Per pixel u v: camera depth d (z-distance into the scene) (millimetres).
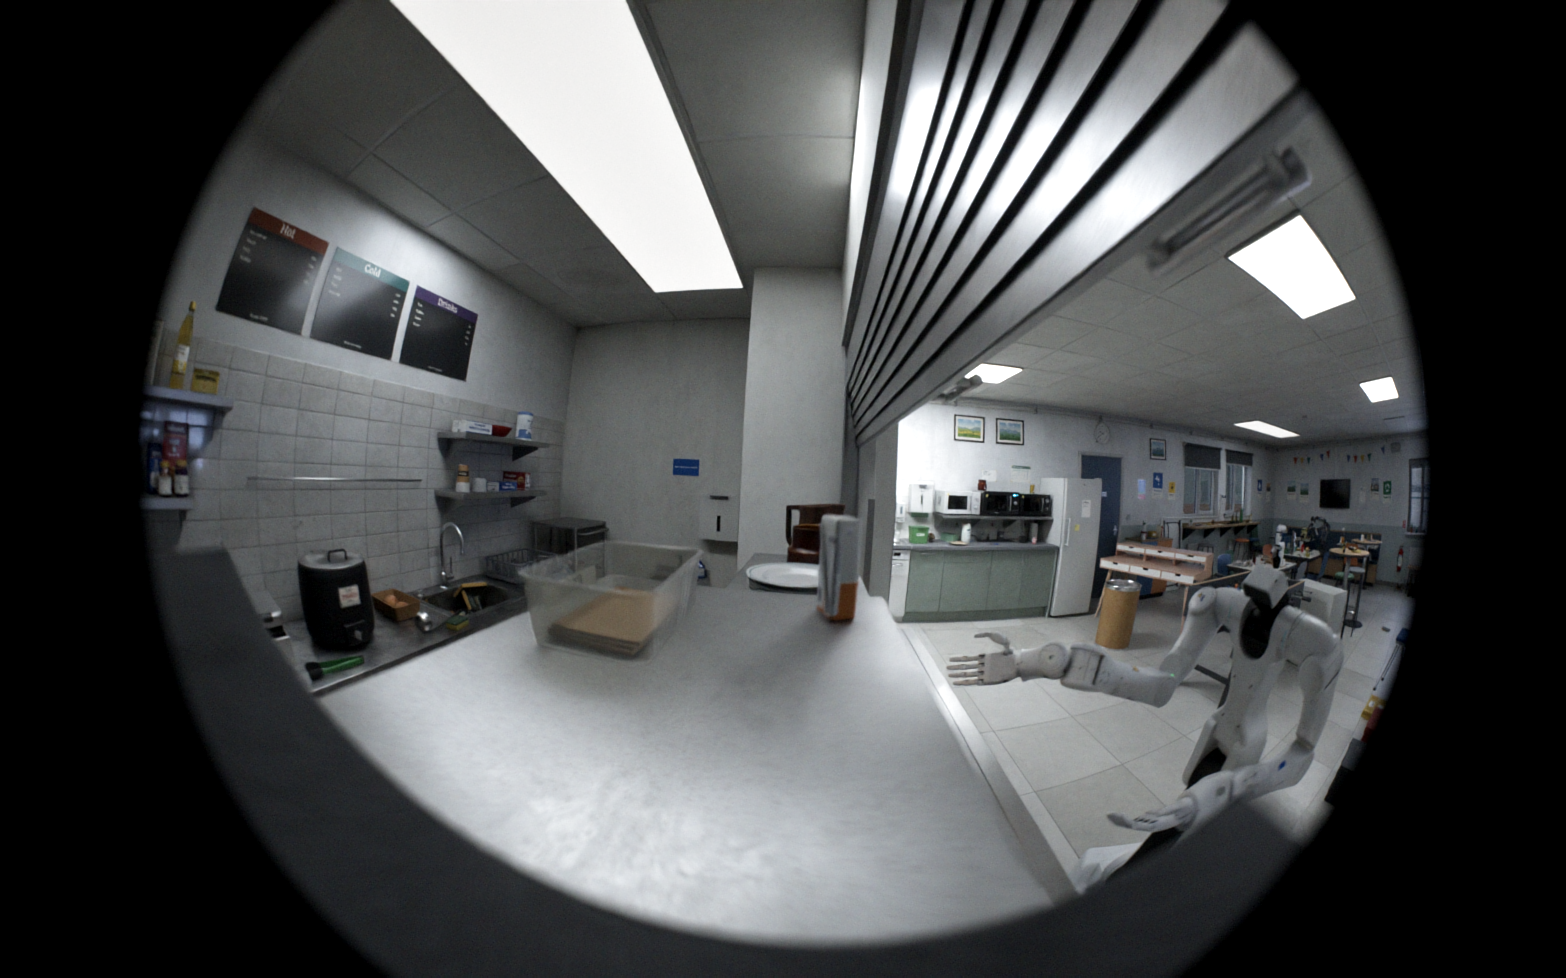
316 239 582
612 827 122
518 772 139
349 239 766
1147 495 4460
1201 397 2848
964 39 216
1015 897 74
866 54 604
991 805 138
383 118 453
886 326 897
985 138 279
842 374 1948
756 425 1974
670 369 2783
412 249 1162
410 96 443
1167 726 1419
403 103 452
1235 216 92
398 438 1301
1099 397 3807
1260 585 377
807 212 1487
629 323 2822
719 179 1273
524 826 104
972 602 4116
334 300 790
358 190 698
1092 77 111
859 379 1508
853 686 289
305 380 721
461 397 1731
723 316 2731
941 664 3102
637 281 2144
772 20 564
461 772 120
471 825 89
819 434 1949
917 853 115
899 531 4766
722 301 2470
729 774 178
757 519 1961
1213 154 64
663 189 1293
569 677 257
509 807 112
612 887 87
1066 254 231
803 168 1202
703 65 717
